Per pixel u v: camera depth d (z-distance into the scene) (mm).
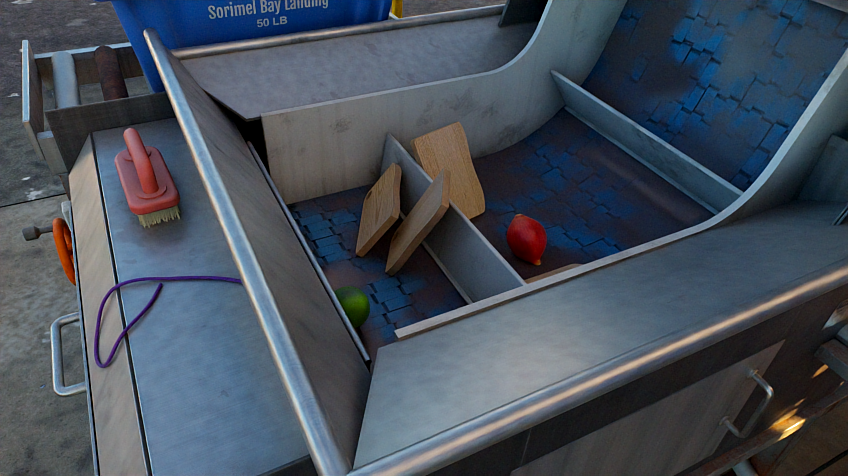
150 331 710
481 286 968
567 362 548
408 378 581
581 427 790
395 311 984
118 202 902
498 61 1275
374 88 1163
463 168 1164
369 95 1143
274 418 626
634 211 1168
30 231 1133
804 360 1087
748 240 785
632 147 1211
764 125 1054
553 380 520
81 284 868
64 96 1200
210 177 697
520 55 1253
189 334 709
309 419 454
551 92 1348
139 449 598
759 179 862
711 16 1133
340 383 572
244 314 737
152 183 837
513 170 1325
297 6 1206
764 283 637
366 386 634
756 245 760
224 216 642
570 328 621
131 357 686
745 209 878
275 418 626
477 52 1273
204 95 1049
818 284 596
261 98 1092
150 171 829
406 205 1162
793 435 1340
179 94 855
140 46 1124
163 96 1081
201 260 810
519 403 471
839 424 1689
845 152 851
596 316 639
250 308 745
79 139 1058
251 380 662
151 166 833
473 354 605
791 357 1039
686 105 1176
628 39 1289
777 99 1035
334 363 599
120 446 632
